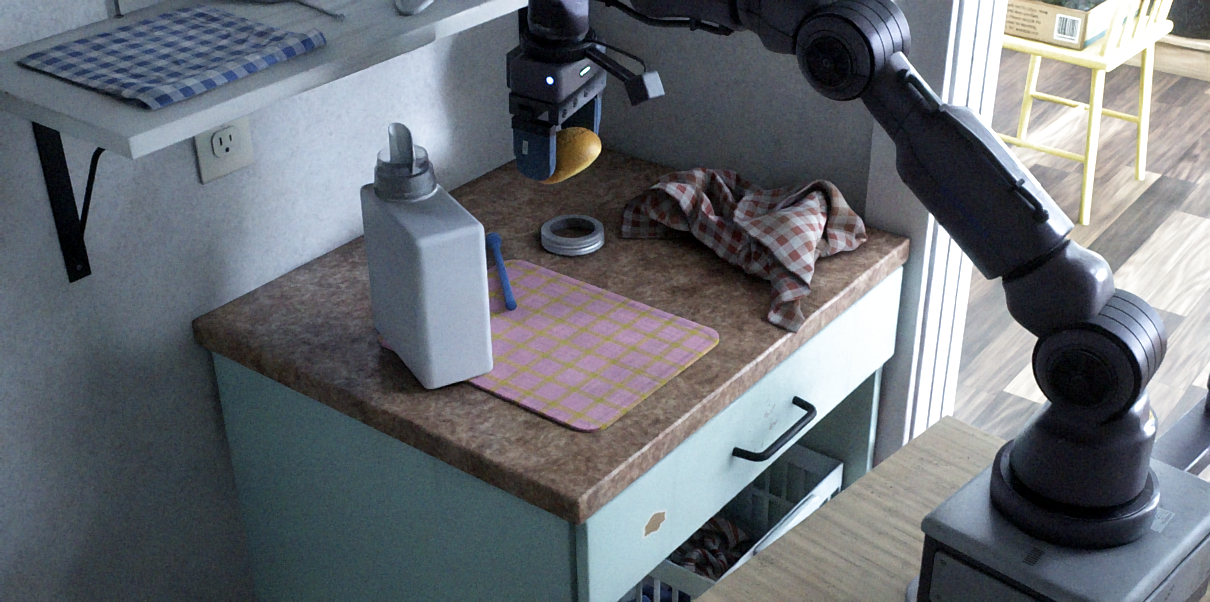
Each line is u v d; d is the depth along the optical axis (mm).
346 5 1354
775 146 1756
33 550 1447
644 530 1358
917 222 1656
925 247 1665
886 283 1655
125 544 1544
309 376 1422
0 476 1388
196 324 1515
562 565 1305
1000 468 1143
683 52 1783
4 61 1229
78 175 1355
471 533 1374
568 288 1563
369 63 1258
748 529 2003
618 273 1600
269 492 1585
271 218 1570
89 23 1315
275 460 1547
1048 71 4674
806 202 1599
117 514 1522
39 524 1443
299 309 1536
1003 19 1625
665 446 1337
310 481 1520
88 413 1450
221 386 1552
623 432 1329
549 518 1287
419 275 1322
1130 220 3719
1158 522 1122
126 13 1340
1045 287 1048
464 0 1364
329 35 1280
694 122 1819
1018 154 4094
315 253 1641
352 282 1588
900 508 1424
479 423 1344
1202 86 4544
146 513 1554
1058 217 1051
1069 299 1038
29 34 1270
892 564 1350
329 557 1563
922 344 1744
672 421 1344
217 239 1517
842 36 1052
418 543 1440
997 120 4316
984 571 1108
